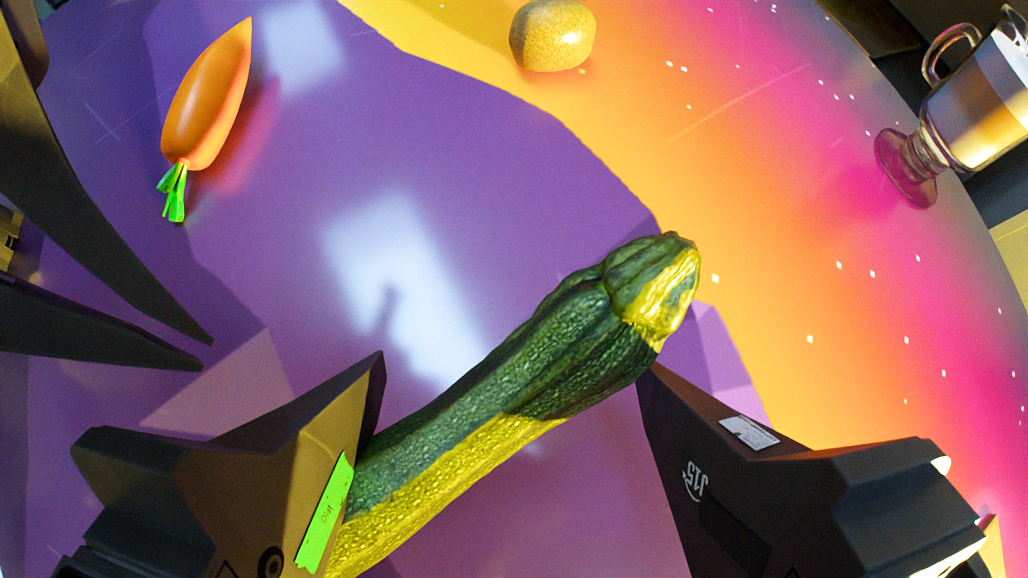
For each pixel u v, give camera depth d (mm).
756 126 239
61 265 187
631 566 158
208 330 182
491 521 163
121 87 237
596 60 247
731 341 193
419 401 178
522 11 202
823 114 250
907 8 667
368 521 95
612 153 224
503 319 192
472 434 103
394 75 237
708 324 195
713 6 280
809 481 52
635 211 213
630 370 100
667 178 220
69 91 238
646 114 235
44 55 52
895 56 618
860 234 218
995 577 136
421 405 178
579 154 222
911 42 639
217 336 182
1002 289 214
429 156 218
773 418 181
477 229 205
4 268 179
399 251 200
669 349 190
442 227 205
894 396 185
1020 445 171
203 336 64
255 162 214
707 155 228
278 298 190
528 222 208
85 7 285
